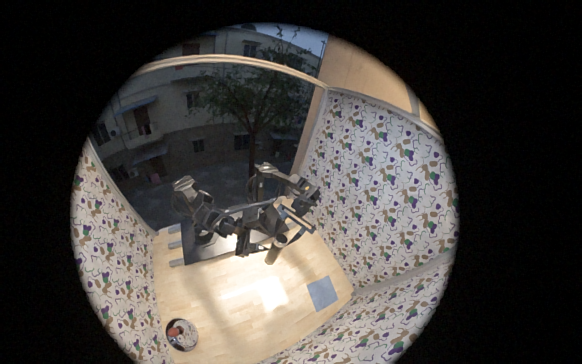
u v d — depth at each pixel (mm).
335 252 853
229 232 310
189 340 408
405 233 360
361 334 269
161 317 445
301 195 405
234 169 8278
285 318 582
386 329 198
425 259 257
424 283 203
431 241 233
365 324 309
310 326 552
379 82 374
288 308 623
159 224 4836
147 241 649
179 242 740
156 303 483
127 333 178
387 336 167
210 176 7500
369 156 449
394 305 269
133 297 328
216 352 403
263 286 696
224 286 661
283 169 9111
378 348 151
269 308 615
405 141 257
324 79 772
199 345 408
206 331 472
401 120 229
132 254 448
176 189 423
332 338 363
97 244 219
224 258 773
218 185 7018
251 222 273
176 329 405
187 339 408
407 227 348
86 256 149
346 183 636
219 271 714
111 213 339
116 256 319
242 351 432
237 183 7324
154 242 730
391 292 361
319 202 896
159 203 5597
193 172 7635
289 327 548
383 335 184
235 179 7554
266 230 410
